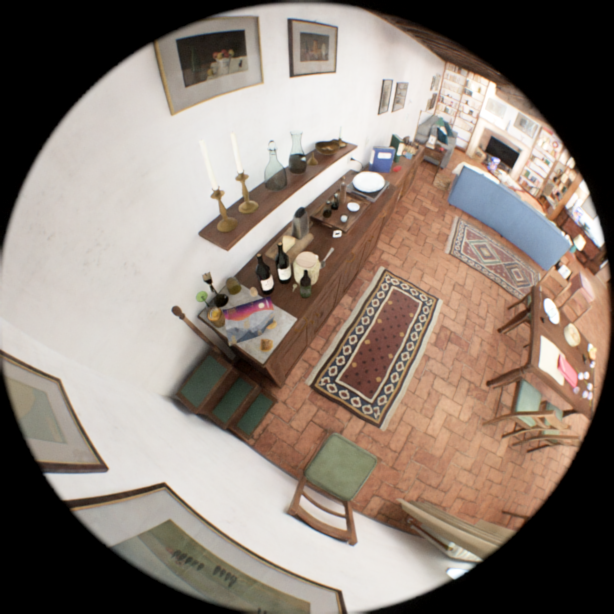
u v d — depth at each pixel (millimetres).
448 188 3459
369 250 2240
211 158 771
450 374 1948
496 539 448
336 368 2009
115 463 388
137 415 752
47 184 287
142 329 914
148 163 562
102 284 635
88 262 547
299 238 1462
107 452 398
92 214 483
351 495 1163
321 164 1201
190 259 991
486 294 2373
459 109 3596
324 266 1372
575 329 1219
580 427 1339
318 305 1527
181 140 610
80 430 352
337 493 1175
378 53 1048
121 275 699
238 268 1368
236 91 630
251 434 1558
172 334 1122
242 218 972
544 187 3463
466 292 2384
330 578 386
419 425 1747
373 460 1268
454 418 1746
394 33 936
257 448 1693
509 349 2026
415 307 2287
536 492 1132
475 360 1997
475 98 3019
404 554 729
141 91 358
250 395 1500
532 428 1210
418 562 630
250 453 1467
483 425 1654
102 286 639
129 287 757
